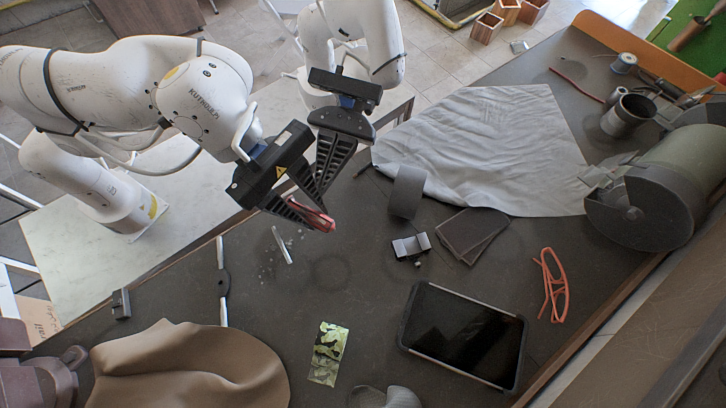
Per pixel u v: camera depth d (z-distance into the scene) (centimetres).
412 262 67.1
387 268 66.5
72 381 55.8
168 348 52.8
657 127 84.0
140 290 64.1
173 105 33.3
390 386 55.4
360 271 66.1
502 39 231.1
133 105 35.3
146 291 64.0
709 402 22.0
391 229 70.4
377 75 55.0
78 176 60.2
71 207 80.6
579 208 72.7
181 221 79.1
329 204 73.1
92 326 61.0
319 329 56.0
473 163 77.3
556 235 70.1
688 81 87.7
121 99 34.5
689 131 61.9
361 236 69.6
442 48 226.2
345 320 61.8
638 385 33.1
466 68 217.1
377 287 64.7
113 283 72.2
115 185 68.7
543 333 61.0
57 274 73.0
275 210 48.6
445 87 209.0
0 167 178.7
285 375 56.5
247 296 63.7
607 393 35.6
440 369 58.1
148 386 53.6
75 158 58.9
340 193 74.4
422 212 72.3
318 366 57.3
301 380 57.2
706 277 41.5
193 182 84.2
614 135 82.0
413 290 60.7
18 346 54.7
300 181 50.0
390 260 67.2
